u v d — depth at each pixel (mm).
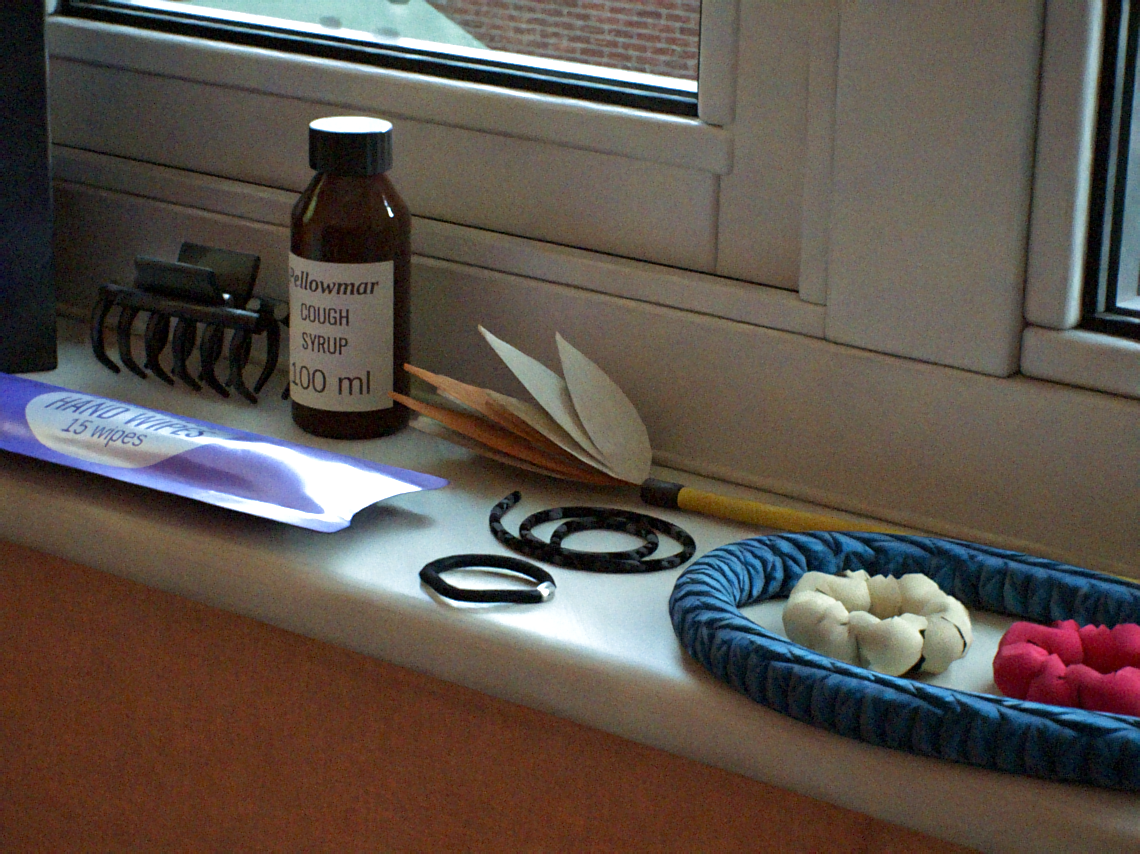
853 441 970
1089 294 919
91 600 1032
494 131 1057
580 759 905
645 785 890
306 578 909
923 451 953
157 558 945
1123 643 818
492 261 1052
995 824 765
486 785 932
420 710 943
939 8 911
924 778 777
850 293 957
